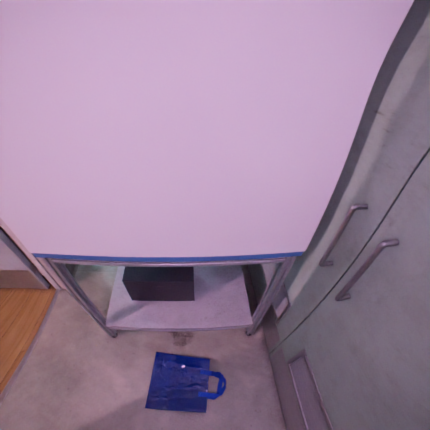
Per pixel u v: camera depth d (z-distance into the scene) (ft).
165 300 3.973
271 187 1.682
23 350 3.435
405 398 1.176
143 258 2.135
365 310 1.552
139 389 3.201
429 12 1.020
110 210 1.677
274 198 1.758
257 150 1.466
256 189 1.682
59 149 1.278
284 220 1.936
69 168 1.385
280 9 0.902
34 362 3.309
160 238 1.937
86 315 4.182
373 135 1.469
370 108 1.460
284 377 3.049
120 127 1.258
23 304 4.114
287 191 1.722
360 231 1.692
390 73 1.243
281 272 2.611
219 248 2.099
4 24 0.837
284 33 0.979
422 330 1.082
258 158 1.507
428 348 1.052
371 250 1.546
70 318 4.053
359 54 1.055
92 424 2.775
